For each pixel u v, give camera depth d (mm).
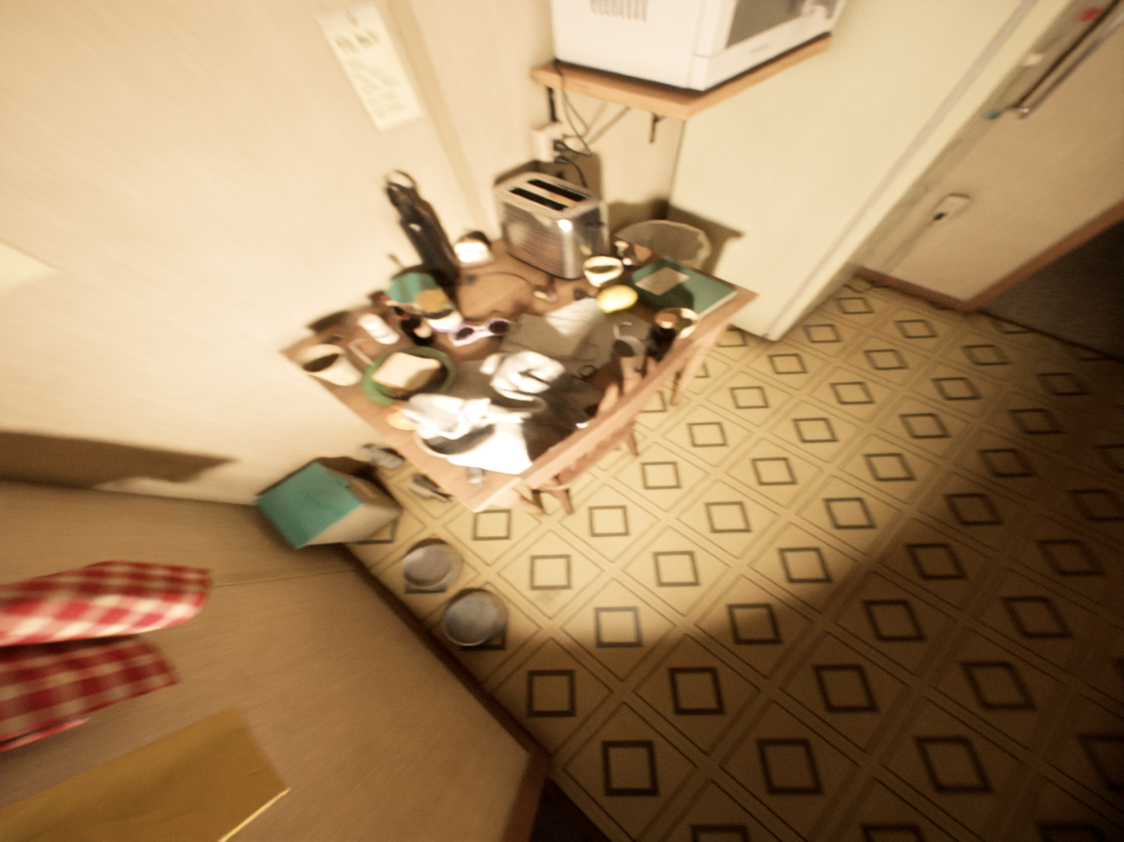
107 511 784
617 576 1239
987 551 1222
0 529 608
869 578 1200
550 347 811
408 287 856
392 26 587
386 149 706
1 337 557
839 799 950
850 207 1042
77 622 469
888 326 1716
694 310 833
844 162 966
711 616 1168
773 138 1017
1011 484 1327
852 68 819
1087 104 1081
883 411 1498
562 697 1084
